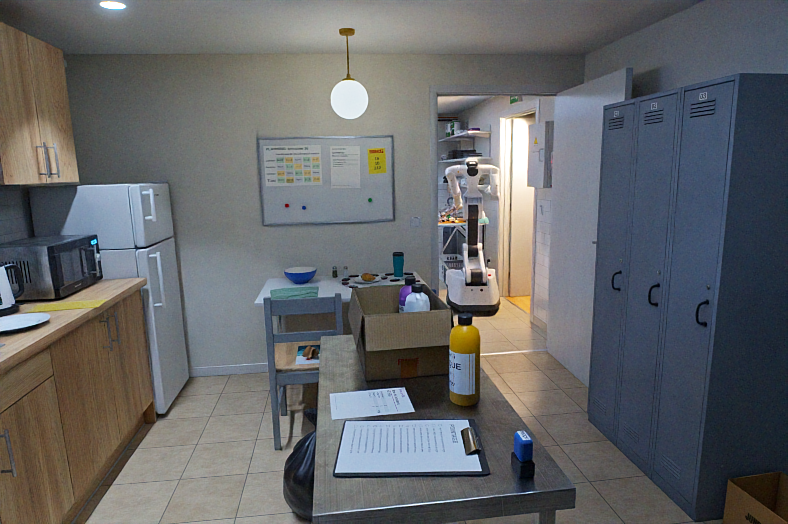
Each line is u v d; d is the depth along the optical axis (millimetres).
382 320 1415
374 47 3292
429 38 3099
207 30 2800
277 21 2673
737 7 2271
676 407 2140
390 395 1353
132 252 2858
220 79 3371
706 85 1885
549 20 2768
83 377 2182
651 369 2303
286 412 3081
